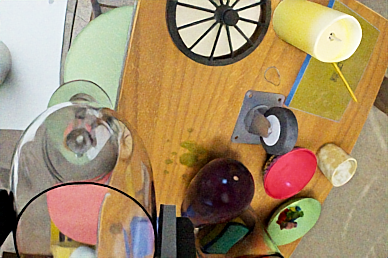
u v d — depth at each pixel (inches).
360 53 21.09
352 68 21.56
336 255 28.21
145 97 18.51
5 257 47.59
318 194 28.73
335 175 24.82
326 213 30.58
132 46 16.75
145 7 15.87
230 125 21.37
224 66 19.02
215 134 21.37
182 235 4.53
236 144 22.36
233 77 19.58
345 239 27.51
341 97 22.64
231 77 19.54
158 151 20.69
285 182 24.33
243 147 22.70
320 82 21.26
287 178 24.41
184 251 4.16
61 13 33.37
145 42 16.86
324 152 24.20
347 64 21.22
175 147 20.93
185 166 21.99
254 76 19.99
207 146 21.68
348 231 27.34
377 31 20.57
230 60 17.69
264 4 17.19
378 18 20.57
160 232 4.30
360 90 23.63
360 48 20.86
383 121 24.86
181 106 19.53
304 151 22.86
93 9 26.28
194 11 16.51
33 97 37.27
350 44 15.60
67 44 35.97
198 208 18.41
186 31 16.97
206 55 18.05
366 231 25.20
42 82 36.74
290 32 16.77
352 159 22.68
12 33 32.39
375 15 20.35
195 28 17.03
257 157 23.62
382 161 24.63
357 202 26.87
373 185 25.31
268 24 17.24
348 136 25.92
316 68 20.54
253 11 17.46
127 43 16.78
